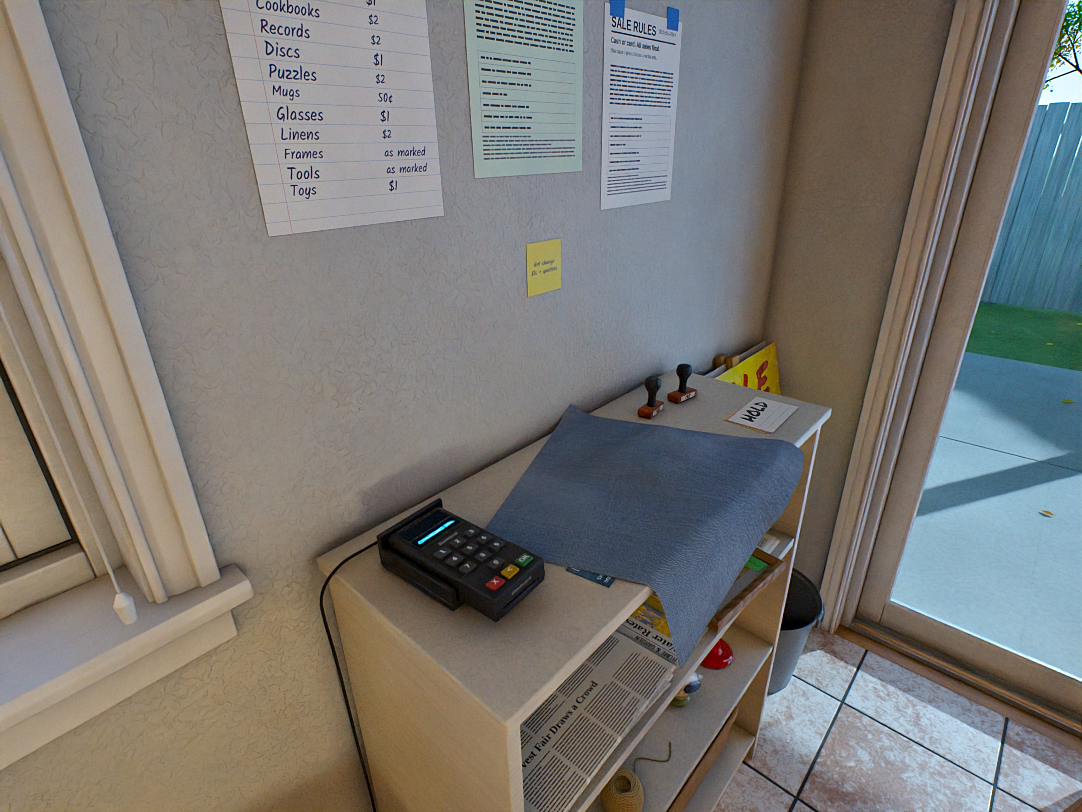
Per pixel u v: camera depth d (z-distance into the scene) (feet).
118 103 1.451
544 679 1.660
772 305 5.074
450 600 1.882
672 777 3.200
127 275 1.559
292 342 1.953
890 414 4.705
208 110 1.598
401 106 2.019
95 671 1.626
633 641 2.817
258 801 2.356
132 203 1.526
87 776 1.826
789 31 4.054
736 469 2.673
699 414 3.275
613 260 3.206
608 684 2.592
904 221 4.214
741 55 3.653
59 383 1.588
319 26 1.751
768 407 3.321
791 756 4.555
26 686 1.548
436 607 1.933
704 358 4.427
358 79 1.882
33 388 1.269
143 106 1.490
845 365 4.814
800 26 4.161
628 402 3.452
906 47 3.895
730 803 4.241
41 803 1.746
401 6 1.925
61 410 1.754
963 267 4.337
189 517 1.798
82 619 1.770
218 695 2.094
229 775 2.219
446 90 2.139
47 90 1.311
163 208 1.580
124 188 1.505
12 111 1.296
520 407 2.940
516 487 2.602
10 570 1.821
